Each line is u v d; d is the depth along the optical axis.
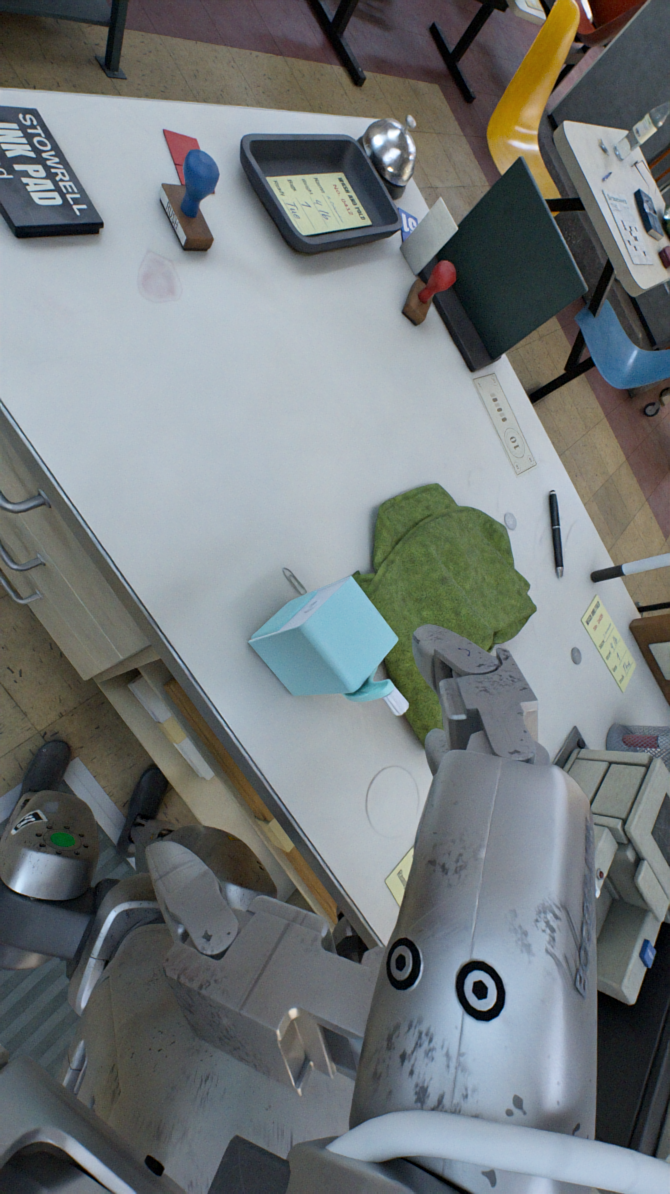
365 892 0.421
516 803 0.105
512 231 0.578
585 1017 0.080
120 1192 0.074
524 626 0.619
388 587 0.472
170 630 0.374
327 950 0.119
